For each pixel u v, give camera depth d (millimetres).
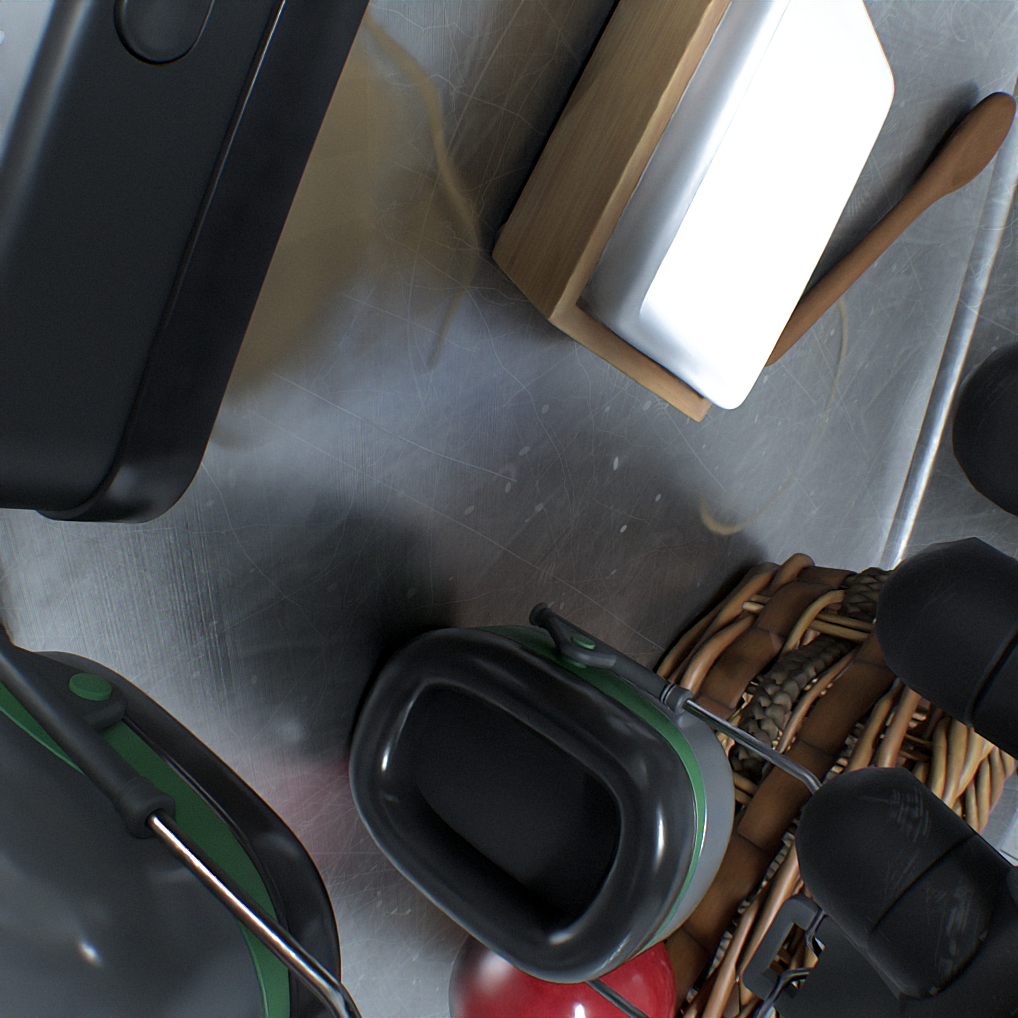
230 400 238
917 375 603
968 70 475
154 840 155
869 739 401
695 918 416
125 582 237
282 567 275
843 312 478
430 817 318
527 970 286
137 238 114
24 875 139
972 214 561
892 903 141
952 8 433
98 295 114
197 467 133
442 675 305
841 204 314
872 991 249
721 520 476
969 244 578
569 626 318
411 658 311
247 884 159
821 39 285
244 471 251
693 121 250
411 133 243
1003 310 596
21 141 101
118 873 145
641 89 254
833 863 148
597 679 301
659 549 440
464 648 303
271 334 238
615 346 278
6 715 169
